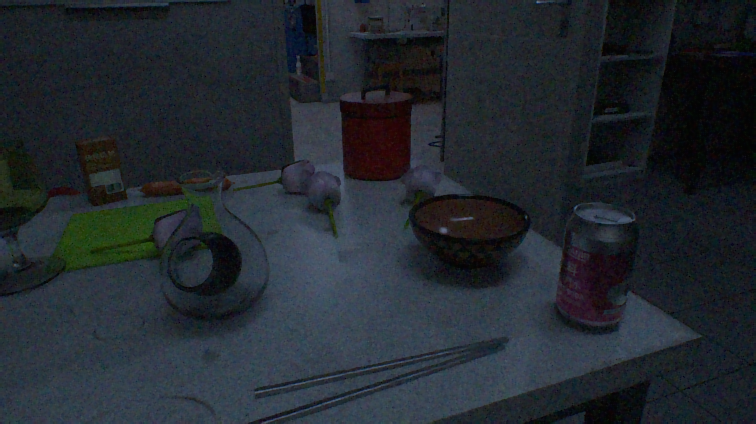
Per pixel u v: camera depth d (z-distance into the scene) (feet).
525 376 1.447
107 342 1.620
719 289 6.405
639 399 1.719
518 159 7.598
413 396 1.380
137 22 7.193
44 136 7.267
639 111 10.060
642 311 1.740
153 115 7.688
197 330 1.675
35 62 6.923
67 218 2.587
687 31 10.826
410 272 2.020
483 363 1.503
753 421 4.377
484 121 8.331
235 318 1.738
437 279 1.965
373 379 1.446
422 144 13.221
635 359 1.518
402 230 2.394
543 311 1.751
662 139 11.663
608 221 1.552
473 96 8.541
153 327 1.694
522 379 1.436
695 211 8.792
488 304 1.797
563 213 8.792
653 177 10.518
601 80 10.392
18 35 6.750
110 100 7.411
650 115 9.770
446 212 2.219
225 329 1.679
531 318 1.713
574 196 9.552
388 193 2.864
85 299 1.862
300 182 2.819
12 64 6.837
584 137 9.456
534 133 7.152
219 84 7.871
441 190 2.898
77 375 1.474
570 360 1.509
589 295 1.580
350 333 1.650
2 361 1.535
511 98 7.543
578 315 1.623
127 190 2.973
